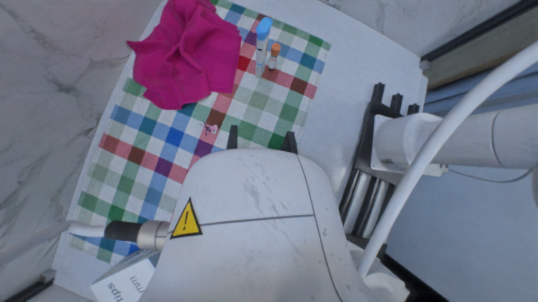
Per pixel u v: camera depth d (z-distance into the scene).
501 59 0.399
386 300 0.183
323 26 0.335
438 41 0.303
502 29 0.401
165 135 0.290
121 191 0.275
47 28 0.158
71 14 0.175
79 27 0.189
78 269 0.257
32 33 0.148
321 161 0.318
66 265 0.254
